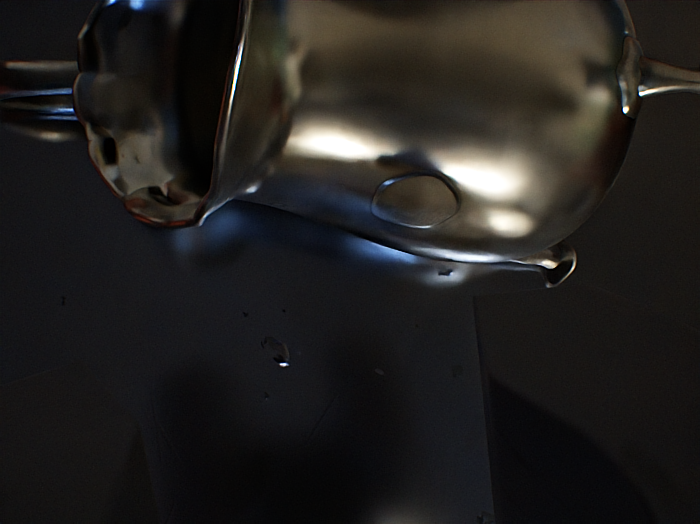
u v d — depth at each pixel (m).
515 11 0.286
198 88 0.314
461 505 0.347
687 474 0.125
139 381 0.345
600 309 0.162
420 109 0.281
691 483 0.124
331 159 0.282
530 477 0.147
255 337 0.347
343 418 0.347
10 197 0.346
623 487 0.128
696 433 0.131
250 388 0.346
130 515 0.140
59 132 0.347
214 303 0.347
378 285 0.349
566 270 0.342
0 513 0.135
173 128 0.310
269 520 0.345
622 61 0.295
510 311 0.165
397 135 0.282
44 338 0.345
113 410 0.153
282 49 0.270
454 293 0.349
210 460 0.345
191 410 0.345
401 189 0.288
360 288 0.348
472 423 0.348
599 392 0.141
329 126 0.278
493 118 0.284
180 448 0.345
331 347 0.347
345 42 0.276
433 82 0.281
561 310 0.163
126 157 0.306
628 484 0.126
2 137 0.346
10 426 0.155
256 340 0.347
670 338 0.152
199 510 0.344
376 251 0.349
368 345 0.348
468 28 0.283
